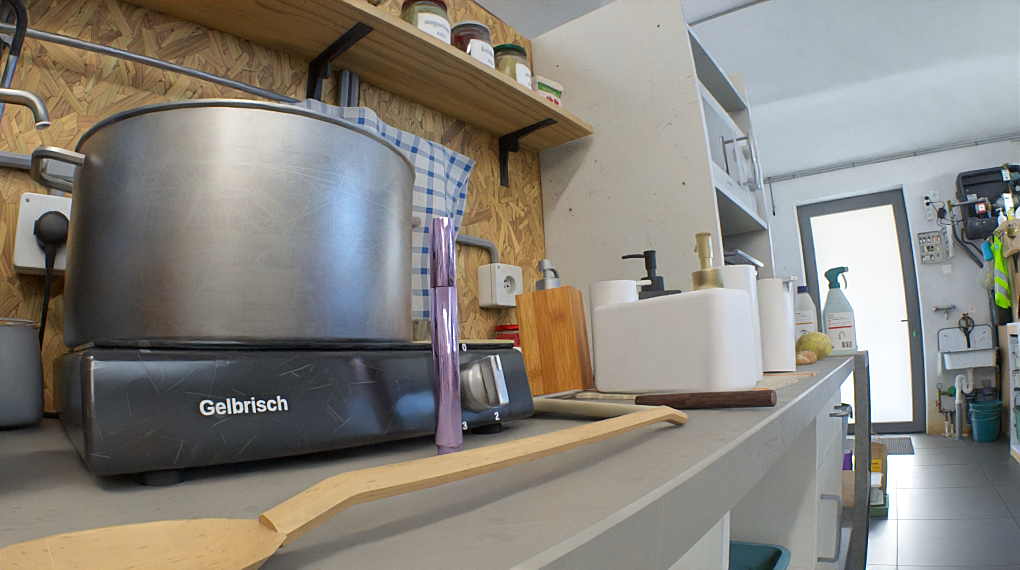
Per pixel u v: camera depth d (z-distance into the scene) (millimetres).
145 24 575
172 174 270
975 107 2844
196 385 208
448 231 284
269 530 115
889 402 4029
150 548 106
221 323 271
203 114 278
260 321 282
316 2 633
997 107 2775
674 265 1017
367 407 272
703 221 980
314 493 125
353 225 331
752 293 615
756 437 298
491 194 1107
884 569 1569
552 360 655
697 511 211
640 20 1084
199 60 640
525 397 374
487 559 126
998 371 3186
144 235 265
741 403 386
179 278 266
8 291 442
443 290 279
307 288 301
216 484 202
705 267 520
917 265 3781
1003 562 1301
